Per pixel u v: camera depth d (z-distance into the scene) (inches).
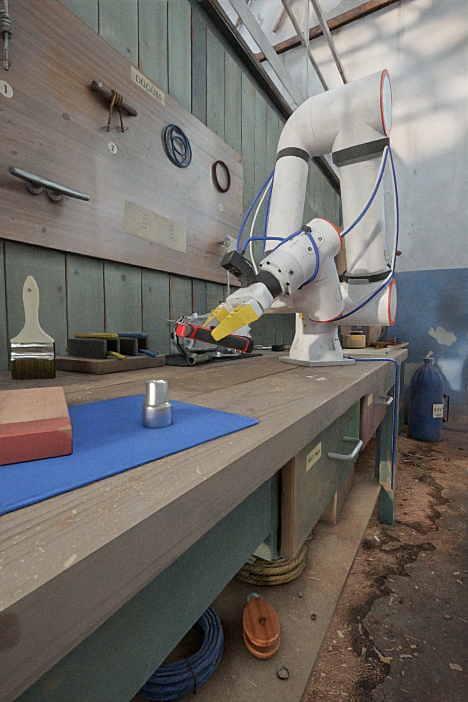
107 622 8.56
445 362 125.71
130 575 7.06
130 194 42.05
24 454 9.71
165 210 47.40
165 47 47.22
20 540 6.38
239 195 64.08
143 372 29.58
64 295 36.13
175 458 10.39
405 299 131.42
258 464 11.98
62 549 6.14
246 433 12.86
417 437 113.73
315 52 143.86
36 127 32.18
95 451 10.69
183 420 14.27
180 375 28.00
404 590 48.91
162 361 34.07
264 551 17.35
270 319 79.75
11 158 30.46
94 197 37.78
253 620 32.52
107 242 39.48
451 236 122.55
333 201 119.97
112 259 40.17
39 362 25.45
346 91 26.67
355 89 26.26
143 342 33.68
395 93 129.23
